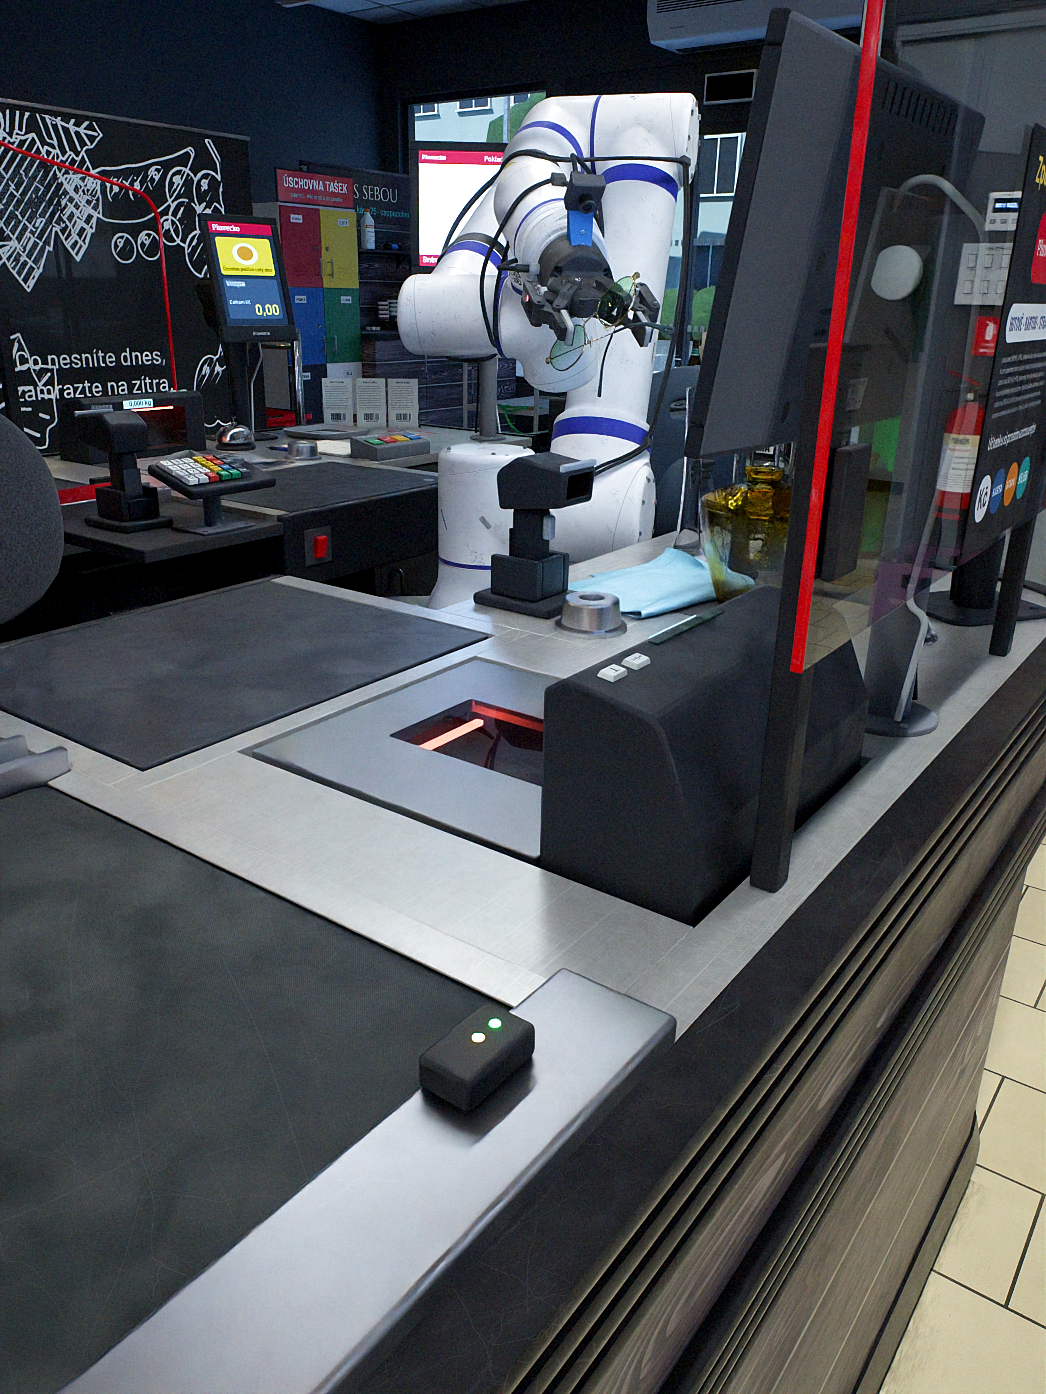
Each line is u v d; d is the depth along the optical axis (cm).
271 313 240.2
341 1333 35.1
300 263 624.7
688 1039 51.4
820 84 66.2
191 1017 53.2
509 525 163.0
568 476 113.2
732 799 64.1
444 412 740.1
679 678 65.2
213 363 389.1
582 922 61.5
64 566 171.6
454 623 116.4
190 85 688.8
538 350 132.5
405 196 743.8
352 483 199.1
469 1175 41.4
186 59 682.5
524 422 828.0
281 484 196.9
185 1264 39.8
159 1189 43.0
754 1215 63.6
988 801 87.6
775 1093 54.9
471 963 57.8
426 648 108.2
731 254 71.3
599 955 58.5
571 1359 40.8
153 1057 50.4
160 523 164.0
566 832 66.0
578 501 116.4
